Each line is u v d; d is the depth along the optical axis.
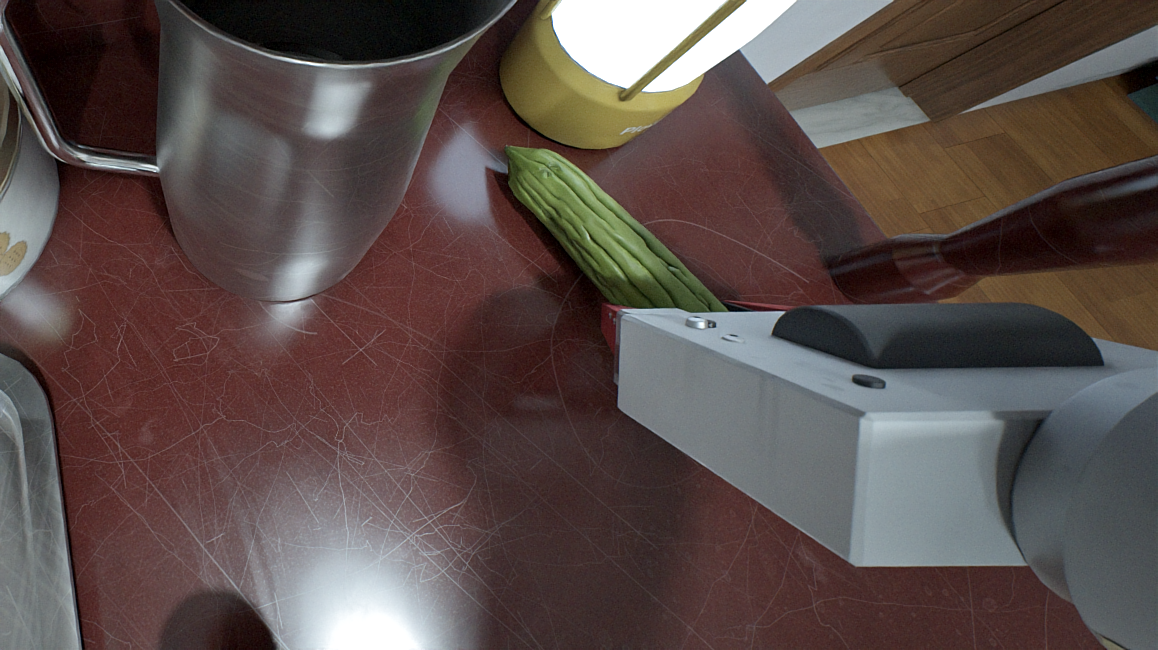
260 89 0.135
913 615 0.235
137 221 0.306
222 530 0.245
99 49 0.355
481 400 0.269
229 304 0.287
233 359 0.276
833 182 0.320
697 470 0.257
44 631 0.210
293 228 0.199
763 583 0.239
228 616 0.232
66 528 0.227
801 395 0.145
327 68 0.118
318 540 0.244
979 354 0.156
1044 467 0.125
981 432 0.129
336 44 0.265
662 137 0.332
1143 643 0.110
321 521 0.247
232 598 0.235
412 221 0.307
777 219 0.310
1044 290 1.185
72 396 0.268
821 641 0.231
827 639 0.231
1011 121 1.363
